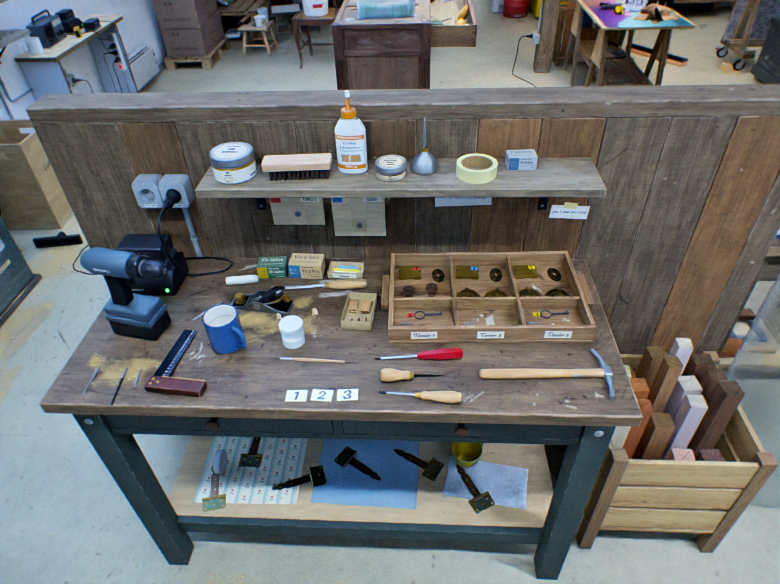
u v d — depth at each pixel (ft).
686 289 5.342
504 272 4.924
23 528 6.232
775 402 7.217
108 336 4.498
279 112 4.407
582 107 4.254
